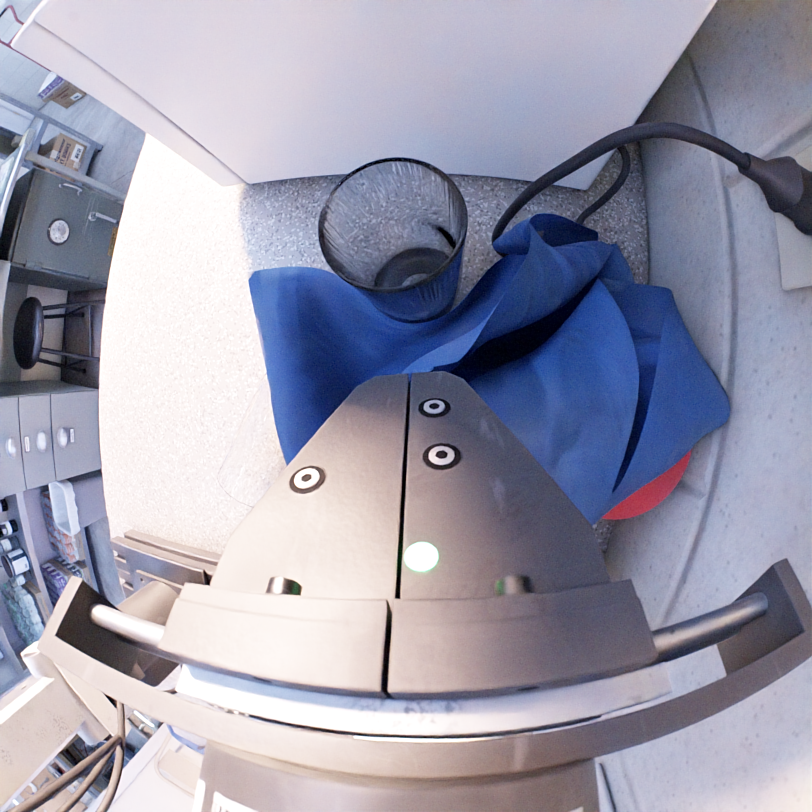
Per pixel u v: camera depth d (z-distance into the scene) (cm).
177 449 33.1
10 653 76.3
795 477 9.7
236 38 10.5
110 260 126.3
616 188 20.6
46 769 106.8
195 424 32.4
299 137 20.9
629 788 11.6
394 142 21.6
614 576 26.0
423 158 23.6
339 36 11.4
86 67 8.6
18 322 94.7
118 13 6.0
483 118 17.7
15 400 84.6
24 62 79.9
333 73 14.3
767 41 5.2
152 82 12.1
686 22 5.9
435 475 7.1
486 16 9.5
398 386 10.0
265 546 6.0
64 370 147.3
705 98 13.1
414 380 10.1
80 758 148.7
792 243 9.3
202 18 8.5
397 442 8.0
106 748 9.6
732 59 8.8
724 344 16.2
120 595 156.4
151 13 7.0
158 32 8.4
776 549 9.9
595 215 25.6
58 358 145.1
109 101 12.4
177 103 14.8
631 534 24.9
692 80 13.7
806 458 9.2
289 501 6.9
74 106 137.4
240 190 29.7
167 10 7.2
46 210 82.7
